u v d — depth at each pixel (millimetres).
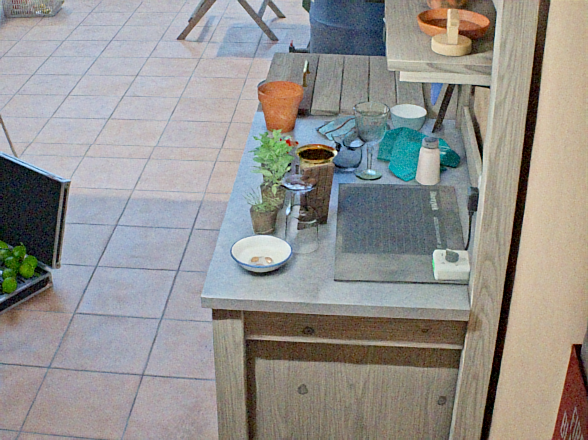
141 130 4713
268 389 1977
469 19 1813
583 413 948
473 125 2520
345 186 2201
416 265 1897
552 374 1373
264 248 1936
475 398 1894
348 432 2020
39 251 3477
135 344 3160
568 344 1281
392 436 2017
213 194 4114
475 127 2474
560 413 1056
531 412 1513
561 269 1356
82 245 3725
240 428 1980
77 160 4408
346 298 1803
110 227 3854
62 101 5061
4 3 6415
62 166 4352
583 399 953
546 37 1524
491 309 1785
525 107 1579
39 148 4527
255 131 2482
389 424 2000
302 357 1928
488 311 1787
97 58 5672
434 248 1954
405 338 1854
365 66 2872
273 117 2445
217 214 3957
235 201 2141
